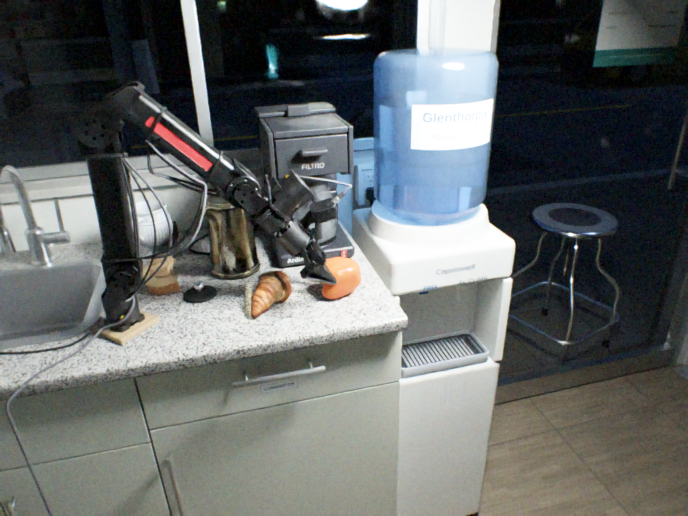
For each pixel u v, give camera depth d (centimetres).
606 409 200.6
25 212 118.5
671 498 163.7
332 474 114.9
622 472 173.6
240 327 97.3
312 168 109.2
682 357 222.1
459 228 116.3
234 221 109.5
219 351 91.2
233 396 99.0
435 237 115.9
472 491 154.0
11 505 92.8
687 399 203.9
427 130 106.5
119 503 103.1
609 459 178.7
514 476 173.7
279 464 109.6
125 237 88.9
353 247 120.4
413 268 114.6
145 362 88.6
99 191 84.5
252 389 99.4
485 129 110.3
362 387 106.3
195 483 105.9
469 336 140.4
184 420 98.5
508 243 118.9
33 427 90.8
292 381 101.0
